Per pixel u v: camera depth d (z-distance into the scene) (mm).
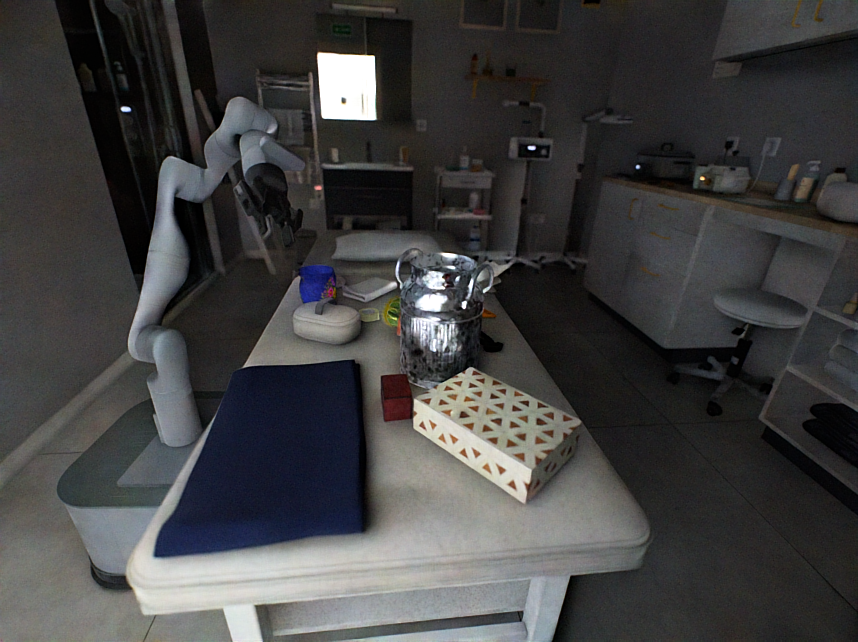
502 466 591
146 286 996
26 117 1464
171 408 1058
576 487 617
